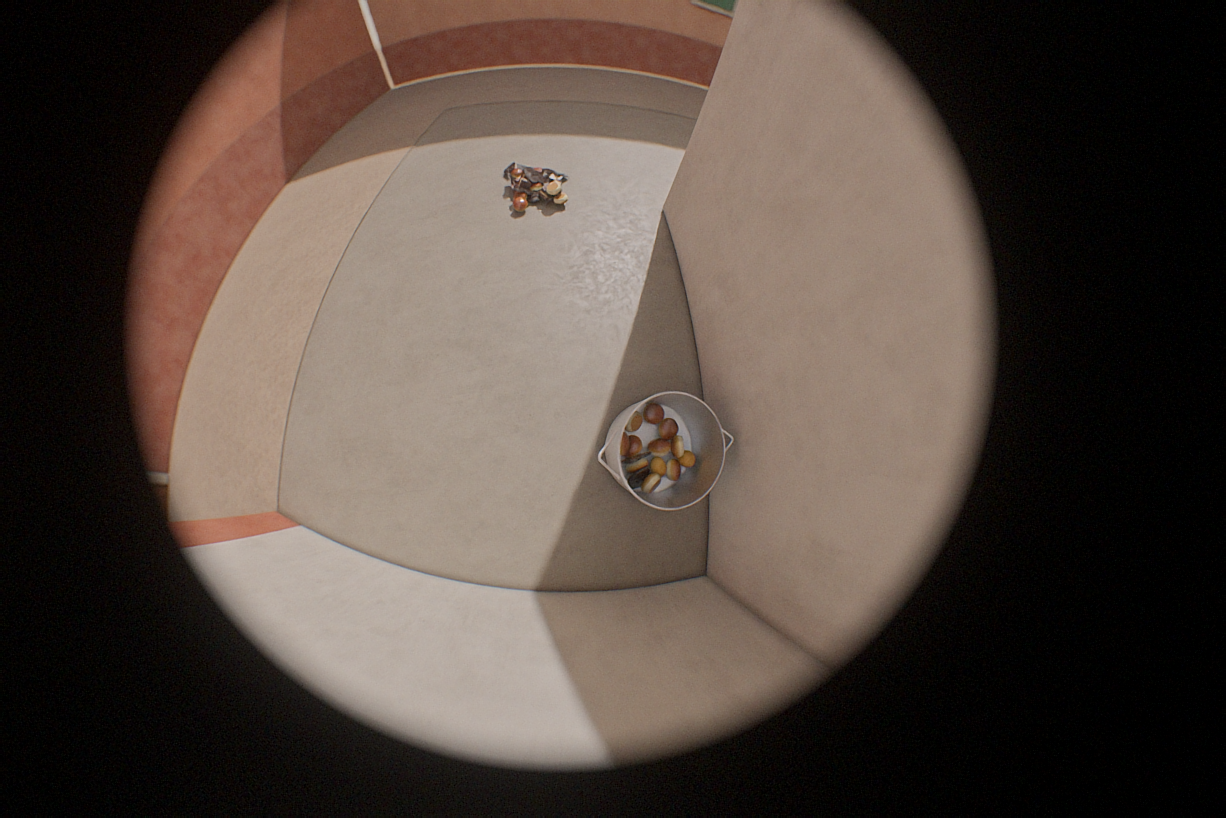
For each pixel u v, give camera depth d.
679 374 1.124
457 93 2.664
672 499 0.770
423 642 0.364
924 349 0.198
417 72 3.184
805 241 0.505
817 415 0.458
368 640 0.299
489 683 0.273
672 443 0.905
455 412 1.039
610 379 1.113
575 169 1.732
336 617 0.326
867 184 0.282
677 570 0.770
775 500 0.535
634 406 0.876
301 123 1.822
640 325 1.220
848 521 0.284
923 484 0.148
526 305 1.251
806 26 0.232
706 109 0.865
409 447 0.965
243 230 1.509
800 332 0.544
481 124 2.115
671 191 1.400
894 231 0.244
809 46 0.263
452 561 0.778
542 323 1.214
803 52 0.292
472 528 0.846
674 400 0.937
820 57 0.253
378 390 1.058
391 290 1.282
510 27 2.648
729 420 0.853
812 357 0.497
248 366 1.042
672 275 1.347
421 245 1.412
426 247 1.405
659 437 0.995
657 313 1.248
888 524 0.188
